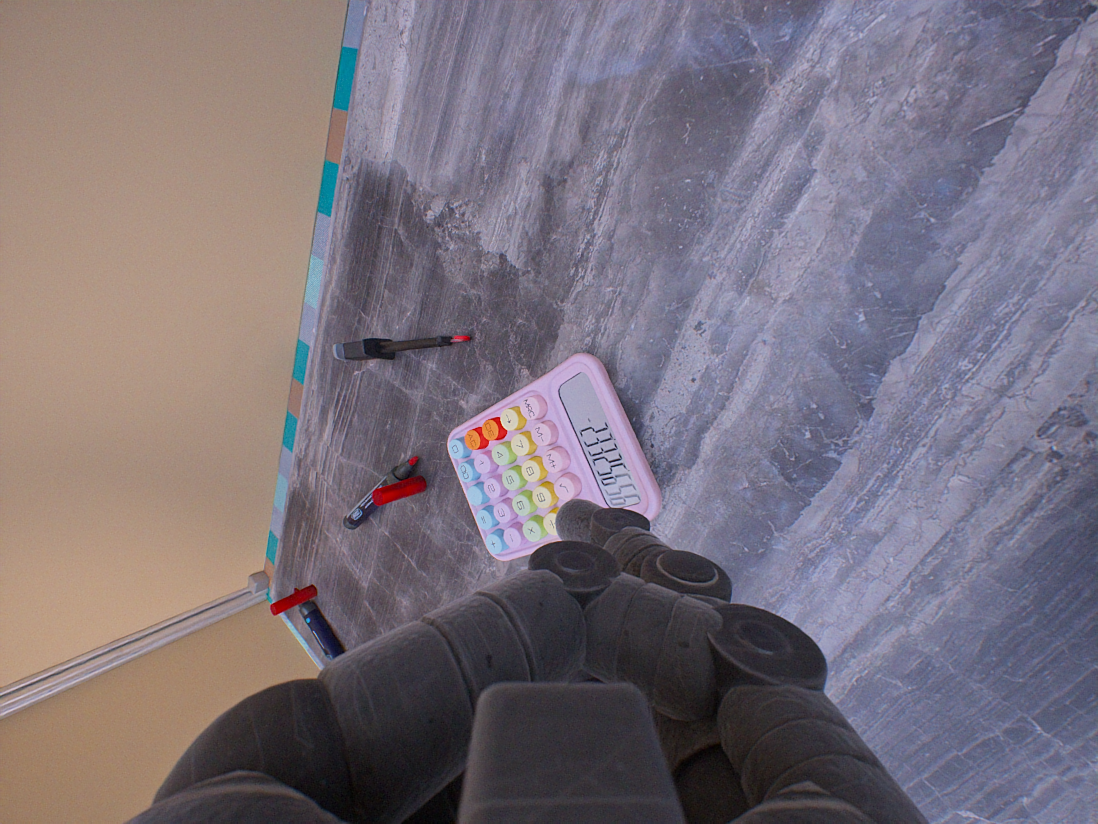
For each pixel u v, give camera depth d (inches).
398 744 2.05
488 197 10.57
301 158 13.35
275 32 11.41
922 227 6.37
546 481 10.18
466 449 11.11
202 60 10.56
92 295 10.99
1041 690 6.31
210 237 12.43
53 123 9.19
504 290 10.67
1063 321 5.73
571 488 9.34
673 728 2.83
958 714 6.87
